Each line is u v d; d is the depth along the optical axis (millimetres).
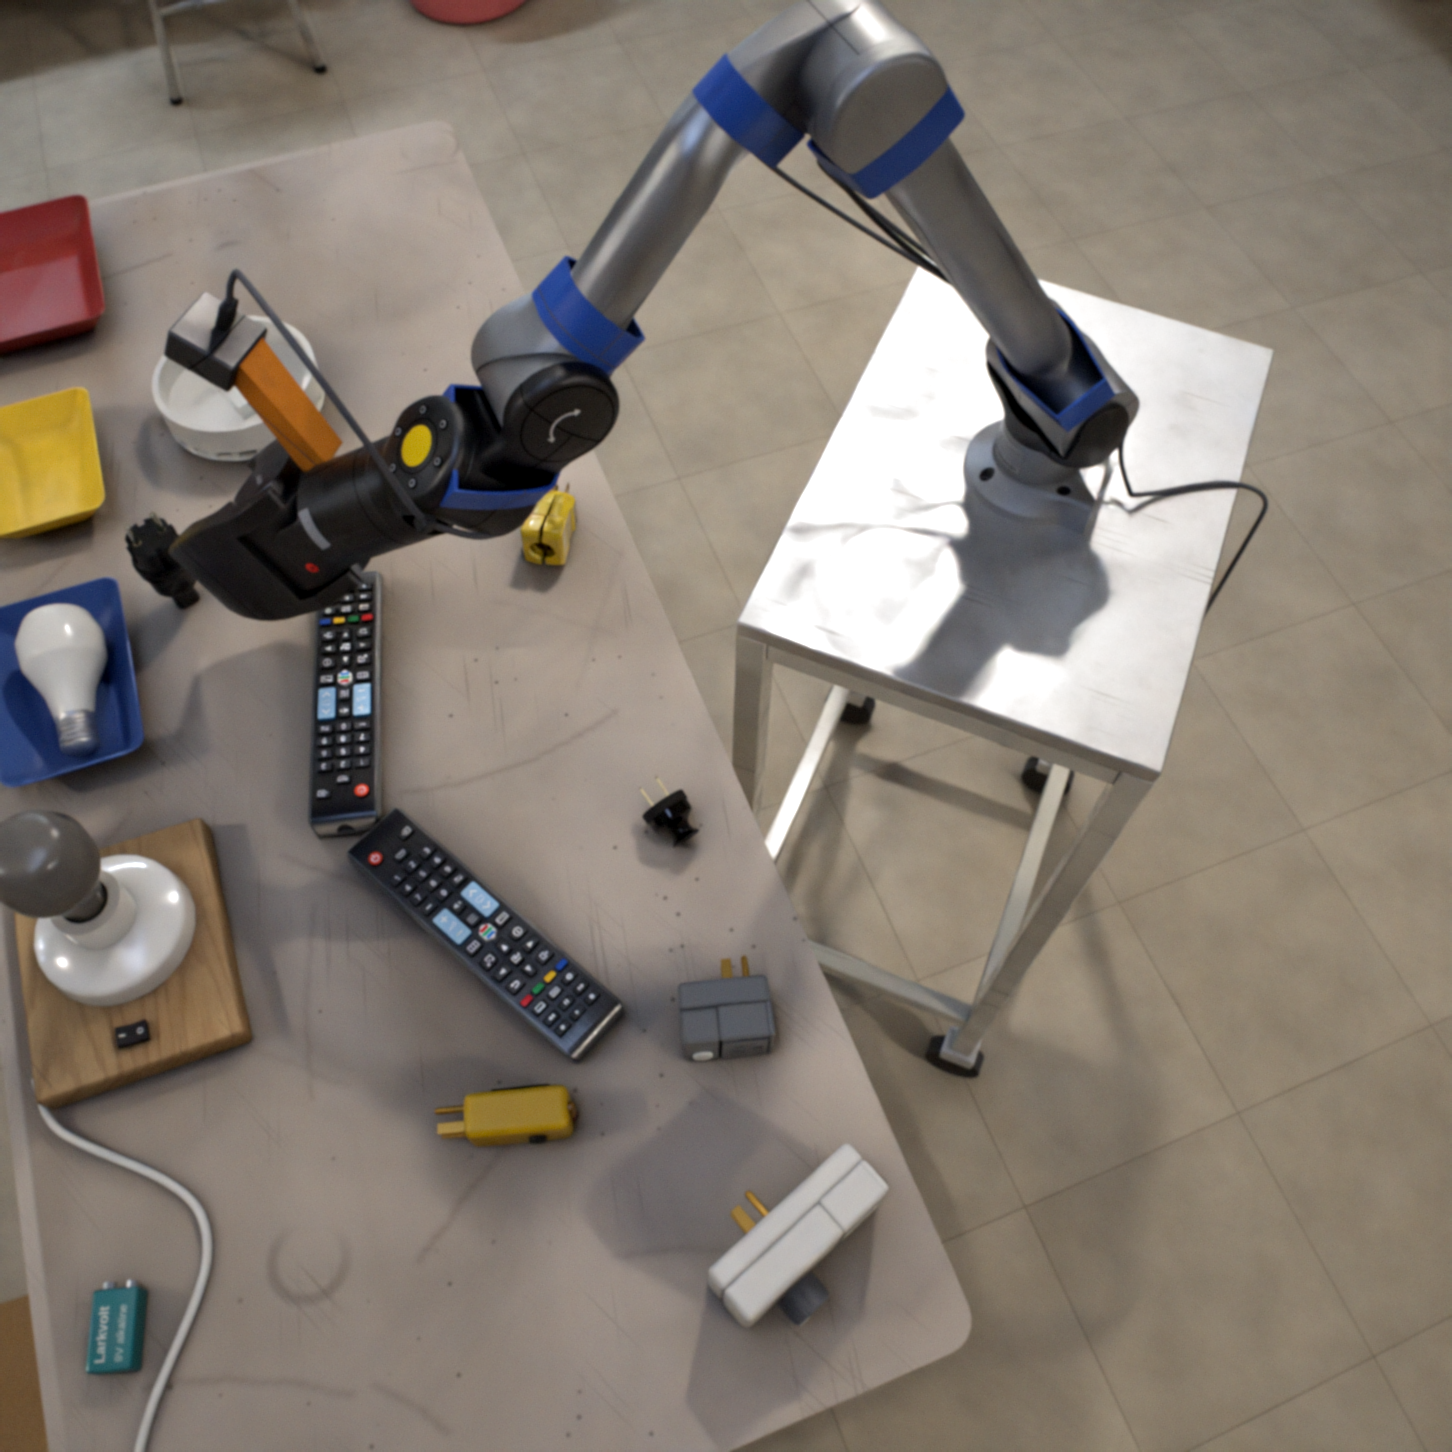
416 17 2727
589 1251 727
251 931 822
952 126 621
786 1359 699
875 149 608
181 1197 732
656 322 2247
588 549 985
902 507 979
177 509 999
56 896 687
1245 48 2727
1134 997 1633
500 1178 746
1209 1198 1506
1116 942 1671
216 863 840
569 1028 773
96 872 712
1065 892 1061
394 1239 728
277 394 742
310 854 850
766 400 2155
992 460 977
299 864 846
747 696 1004
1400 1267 1467
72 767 847
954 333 1077
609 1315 709
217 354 712
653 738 900
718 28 2719
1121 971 1650
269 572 789
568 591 964
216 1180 742
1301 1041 1605
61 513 993
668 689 921
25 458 1022
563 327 649
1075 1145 1536
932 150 626
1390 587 1978
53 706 865
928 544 961
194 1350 695
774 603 930
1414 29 2789
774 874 849
